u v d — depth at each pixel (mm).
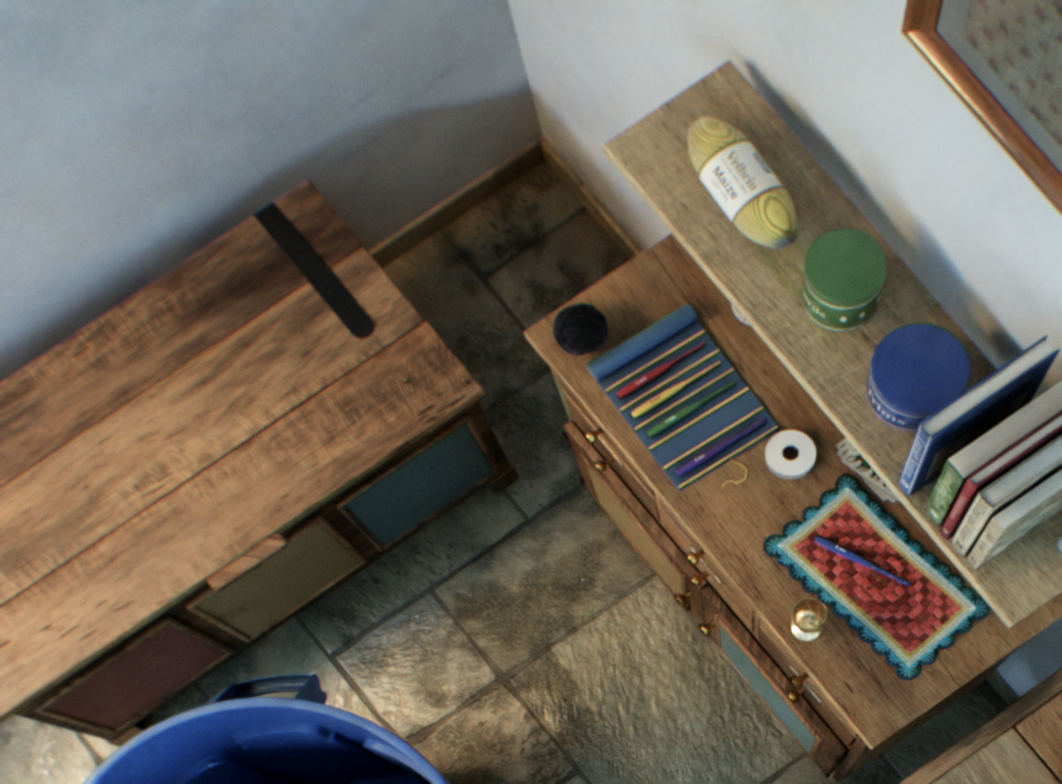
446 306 3164
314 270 2608
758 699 3094
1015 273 1724
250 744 2510
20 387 2593
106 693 2765
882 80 1670
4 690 2547
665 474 2275
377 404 2591
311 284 2606
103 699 2781
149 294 2607
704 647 3103
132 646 2646
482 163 3076
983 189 1647
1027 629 2256
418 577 3114
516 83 2902
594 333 2232
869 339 1900
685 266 2303
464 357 3155
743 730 3088
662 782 3079
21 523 2573
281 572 2775
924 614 2258
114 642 2566
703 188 1917
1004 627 2256
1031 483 1668
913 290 1906
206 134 2482
